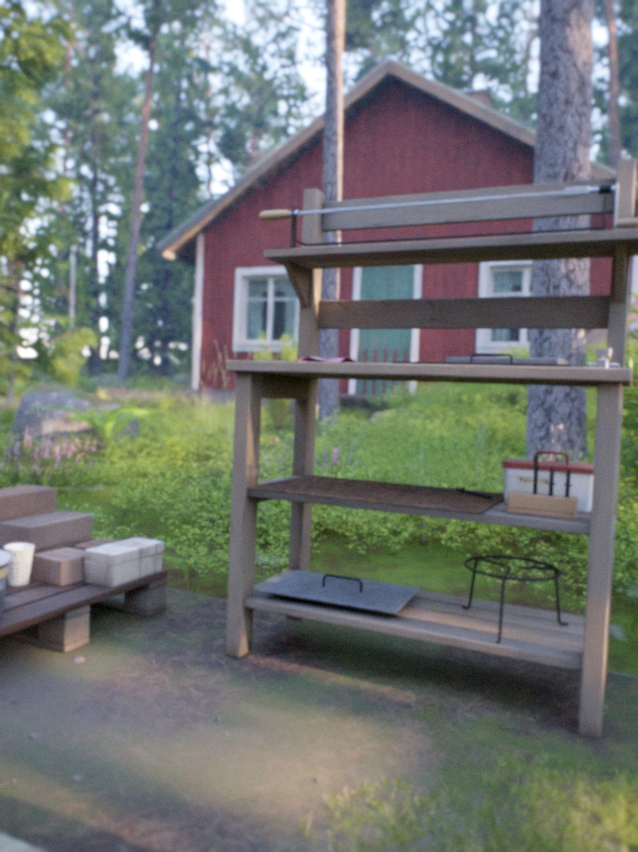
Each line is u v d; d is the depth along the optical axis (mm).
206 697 1603
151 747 1368
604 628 1469
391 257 1902
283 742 1411
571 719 1570
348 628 2126
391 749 1403
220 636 2009
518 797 1248
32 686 1623
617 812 1199
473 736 1469
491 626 1706
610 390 1458
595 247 1681
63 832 1096
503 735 1480
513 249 1740
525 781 1302
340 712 1556
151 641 1947
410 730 1487
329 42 6974
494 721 1544
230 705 1567
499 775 1319
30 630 1937
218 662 1814
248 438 1828
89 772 1270
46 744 1364
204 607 2274
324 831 1128
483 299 1968
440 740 1447
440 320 2021
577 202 1861
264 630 2075
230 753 1358
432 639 1635
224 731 1444
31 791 1204
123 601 2237
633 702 1676
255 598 1855
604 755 1414
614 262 1781
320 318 2179
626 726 1548
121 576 2033
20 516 2251
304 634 2055
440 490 1914
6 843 973
